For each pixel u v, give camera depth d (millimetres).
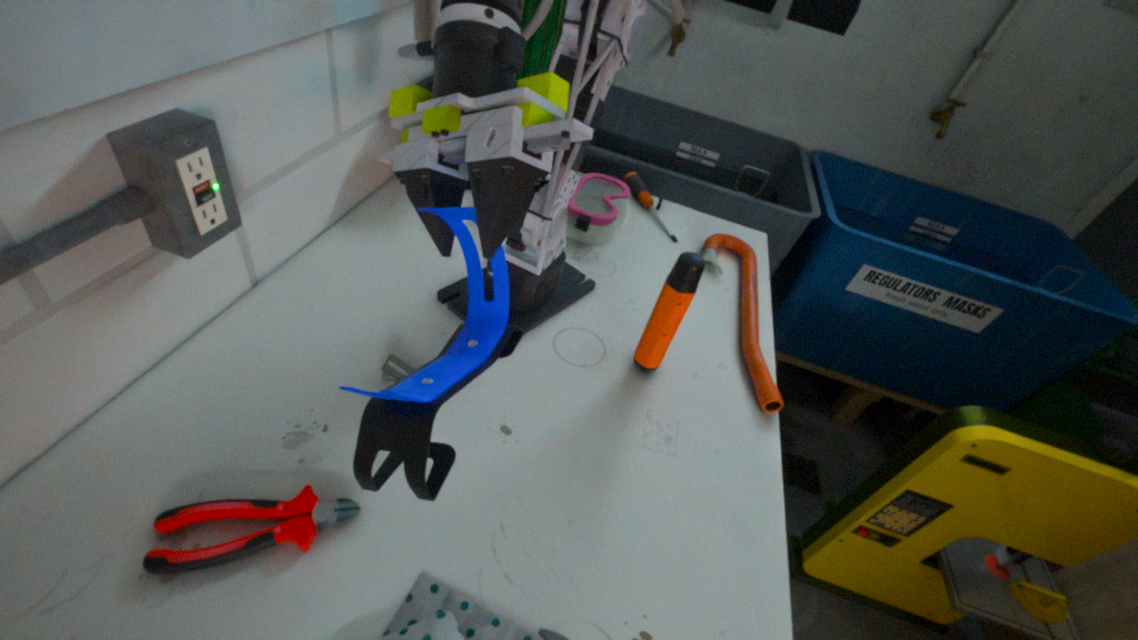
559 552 485
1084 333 1478
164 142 428
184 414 508
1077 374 2332
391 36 766
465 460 535
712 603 480
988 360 1619
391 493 493
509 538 485
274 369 567
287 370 570
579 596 460
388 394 274
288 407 537
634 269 852
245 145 566
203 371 547
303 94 628
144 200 446
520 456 551
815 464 1797
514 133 314
